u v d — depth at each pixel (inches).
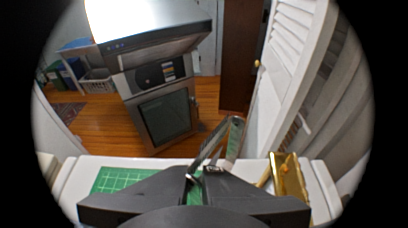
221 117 69.34
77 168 13.35
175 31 24.86
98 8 22.88
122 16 22.86
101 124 67.48
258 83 27.85
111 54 21.24
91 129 65.18
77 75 86.40
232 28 45.42
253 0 38.91
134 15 23.51
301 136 18.90
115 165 13.75
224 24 45.19
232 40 47.87
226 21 44.47
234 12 42.24
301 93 13.33
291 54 15.07
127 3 24.85
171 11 25.97
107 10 22.98
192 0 29.38
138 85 35.60
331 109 14.58
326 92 14.33
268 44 22.40
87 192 11.69
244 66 52.74
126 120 69.19
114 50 21.17
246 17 42.36
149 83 36.92
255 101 30.12
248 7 40.43
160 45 26.37
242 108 65.44
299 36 13.06
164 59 36.15
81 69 89.49
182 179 3.59
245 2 39.76
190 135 61.90
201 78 96.06
